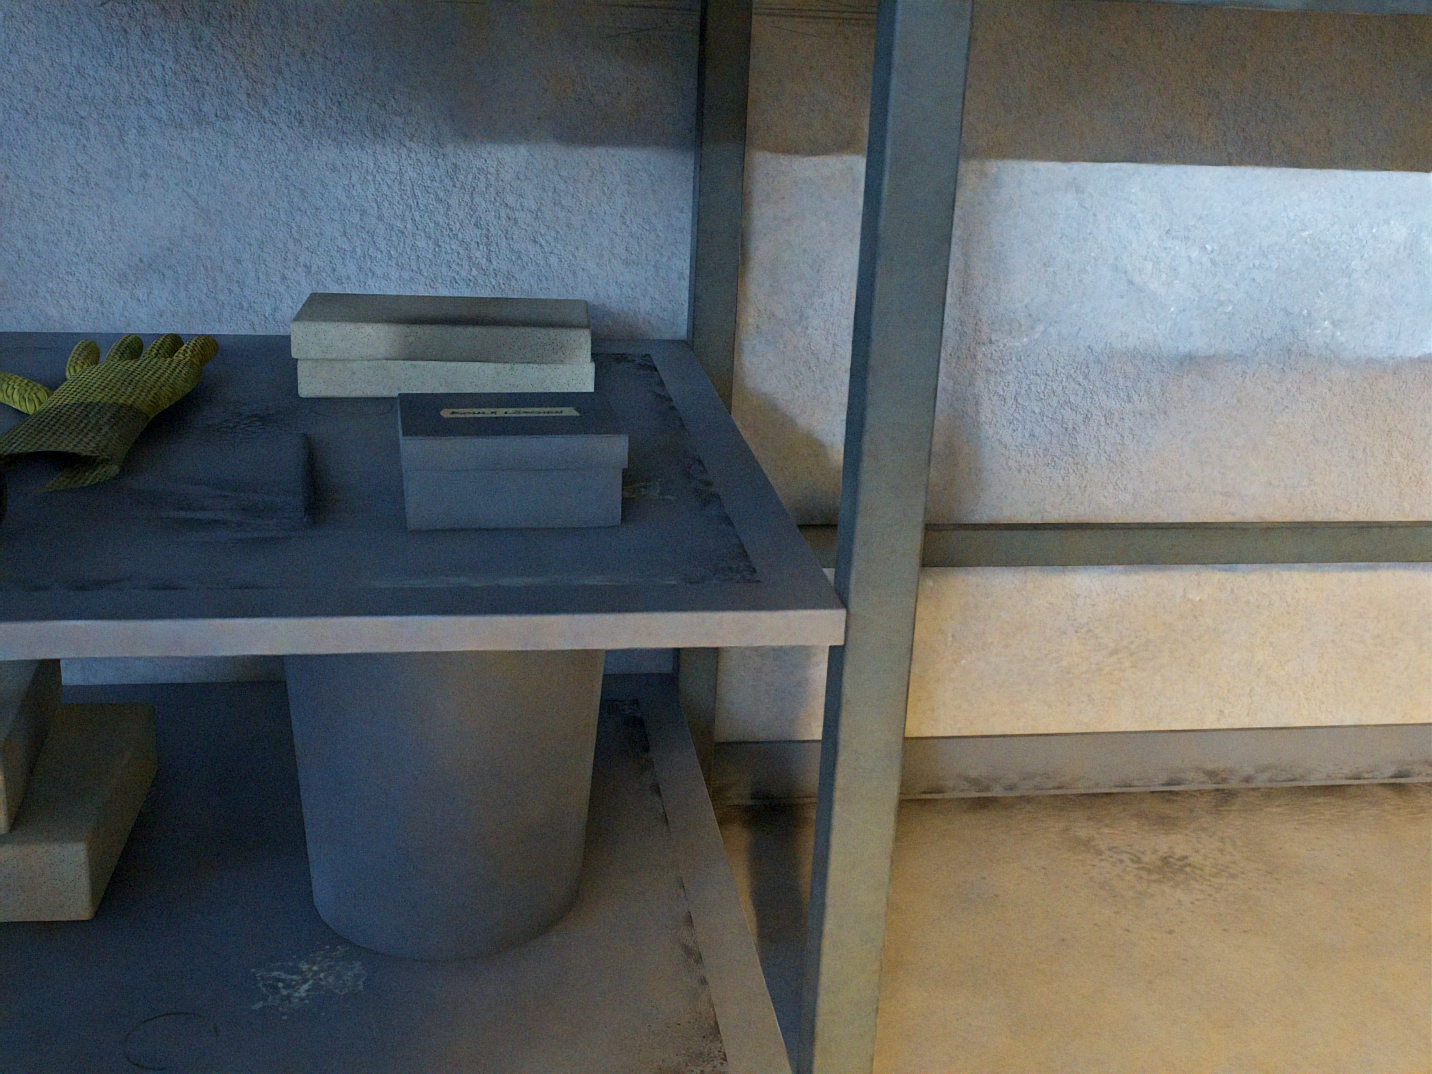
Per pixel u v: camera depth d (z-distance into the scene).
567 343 1.262
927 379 0.856
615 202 1.478
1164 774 1.761
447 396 1.042
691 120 1.464
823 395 1.569
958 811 1.703
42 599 0.854
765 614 0.887
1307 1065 1.328
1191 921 1.524
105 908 1.181
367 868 1.115
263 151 1.418
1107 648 1.708
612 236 1.488
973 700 1.705
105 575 0.890
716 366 1.481
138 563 0.909
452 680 1.049
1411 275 1.621
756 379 1.553
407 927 1.125
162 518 0.981
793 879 1.561
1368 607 1.740
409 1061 1.035
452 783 1.080
